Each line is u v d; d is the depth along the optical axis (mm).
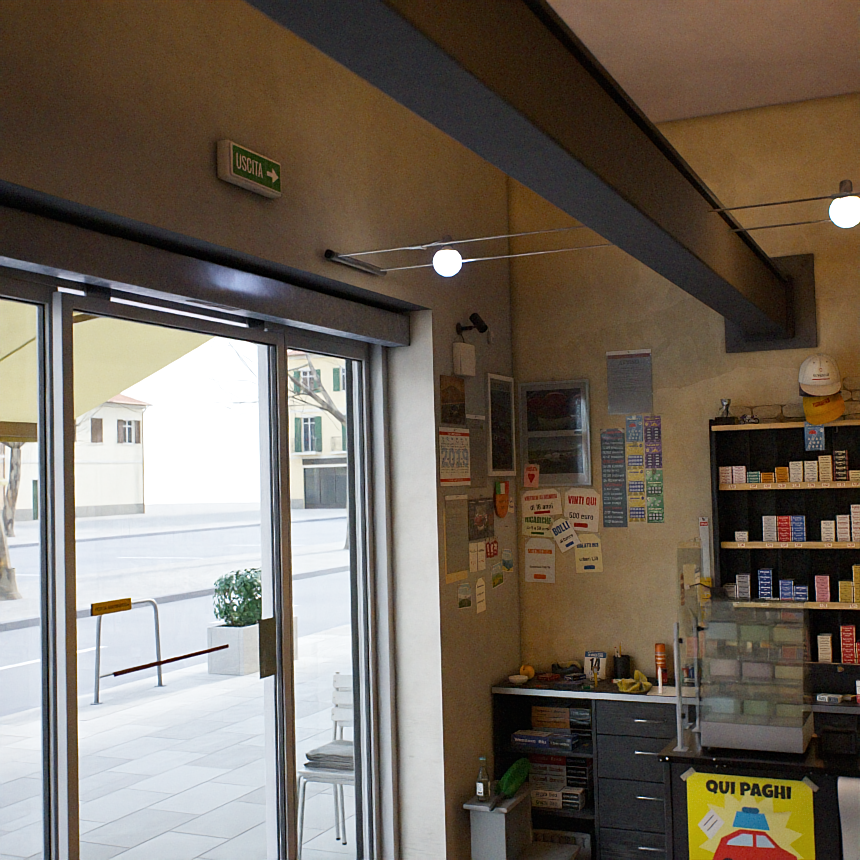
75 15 2790
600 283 5346
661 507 5195
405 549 4685
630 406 5267
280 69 3659
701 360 5140
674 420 5183
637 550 5236
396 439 4717
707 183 5152
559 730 5196
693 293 3799
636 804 4800
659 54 4389
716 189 5134
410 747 4650
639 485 5240
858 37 4269
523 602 5458
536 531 5440
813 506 4902
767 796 3084
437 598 4619
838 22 4120
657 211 2736
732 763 3058
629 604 5244
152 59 3059
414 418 4685
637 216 2635
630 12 3982
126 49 2961
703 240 3256
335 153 3971
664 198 2812
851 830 2946
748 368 5053
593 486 5331
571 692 4915
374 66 1634
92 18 2846
